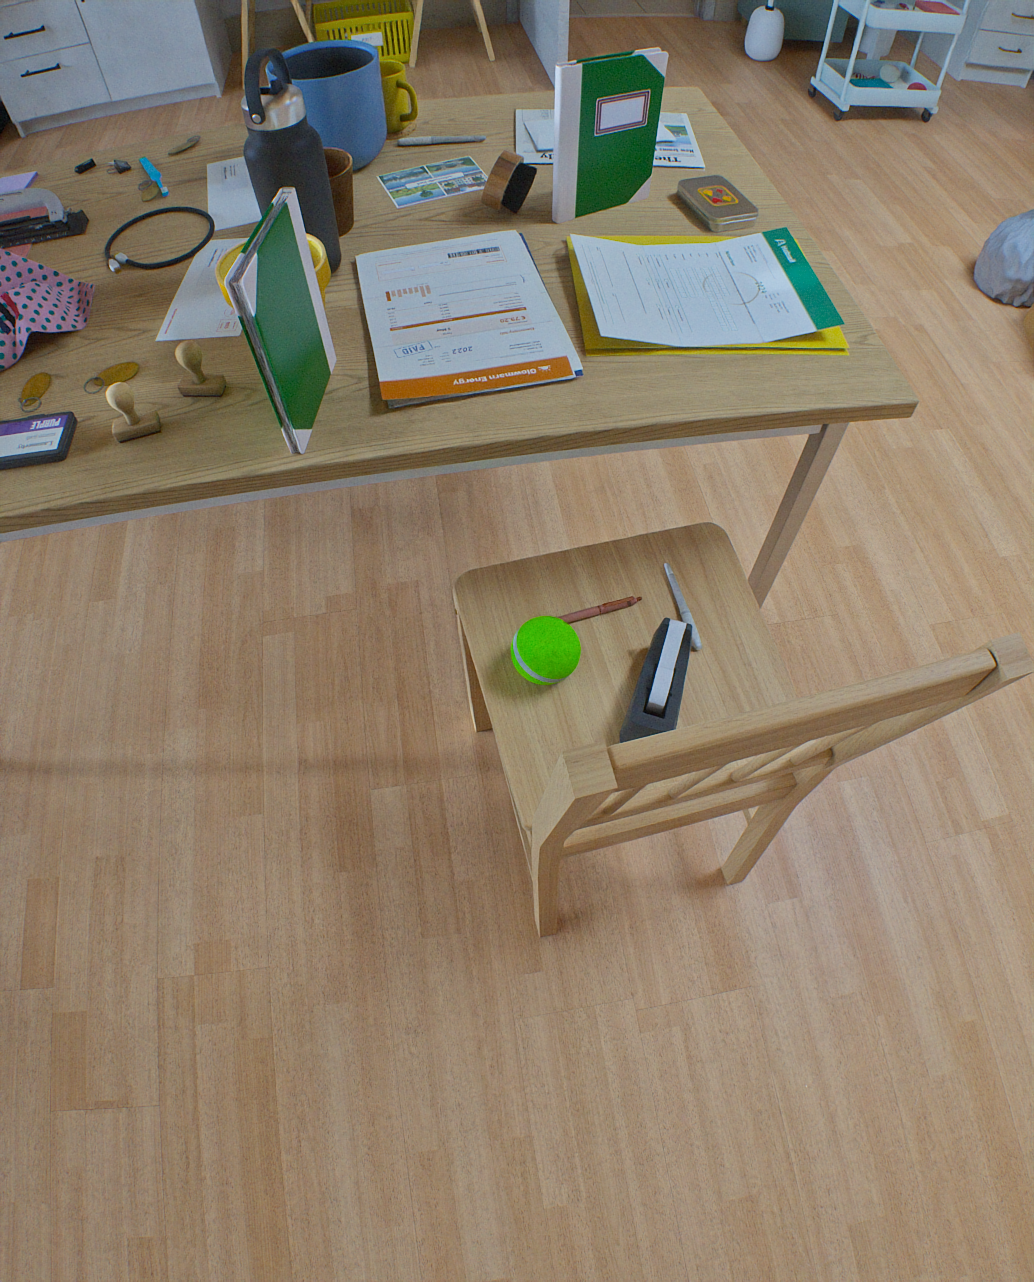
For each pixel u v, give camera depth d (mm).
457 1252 1005
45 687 1474
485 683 976
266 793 1367
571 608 1030
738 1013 1176
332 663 1499
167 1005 1181
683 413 812
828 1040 1149
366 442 793
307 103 949
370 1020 1177
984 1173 1029
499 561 1616
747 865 1199
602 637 1008
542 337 862
